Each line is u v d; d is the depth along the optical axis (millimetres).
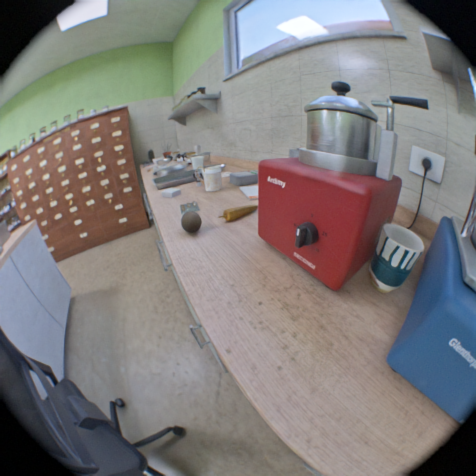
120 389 631
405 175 374
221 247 363
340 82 169
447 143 198
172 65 1685
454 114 124
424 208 345
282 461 334
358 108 155
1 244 415
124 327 1035
